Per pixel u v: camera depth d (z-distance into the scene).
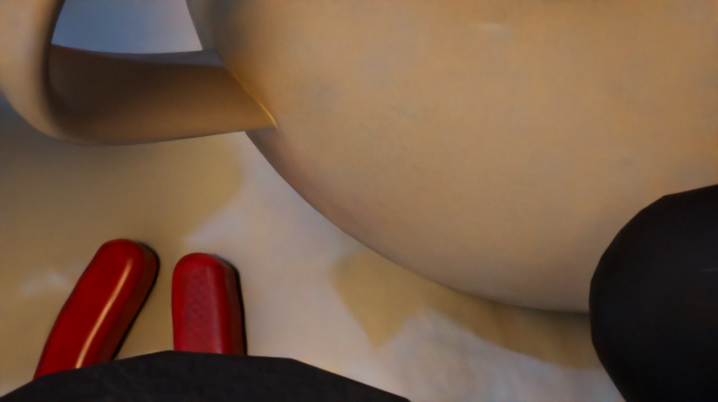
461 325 0.252
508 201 0.148
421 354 0.253
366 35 0.140
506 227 0.152
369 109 0.147
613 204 0.144
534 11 0.129
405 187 0.155
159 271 0.276
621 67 0.131
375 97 0.145
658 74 0.131
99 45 0.297
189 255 0.262
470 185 0.148
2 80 0.122
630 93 0.133
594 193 0.143
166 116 0.150
